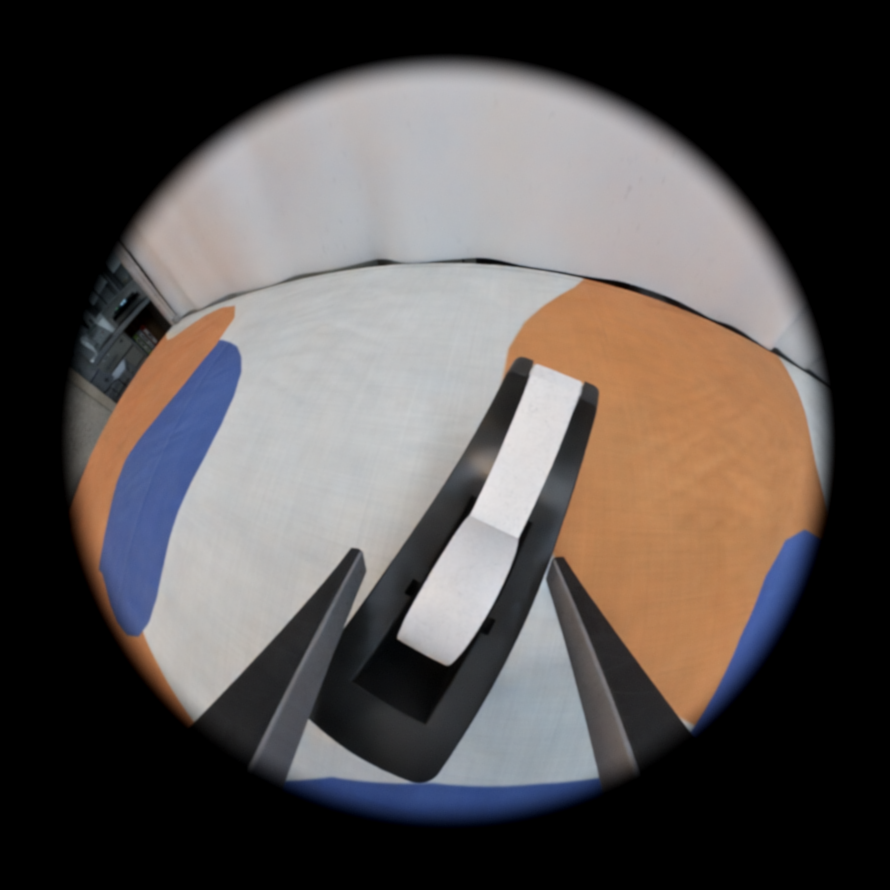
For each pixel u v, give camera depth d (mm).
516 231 223
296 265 300
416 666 77
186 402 209
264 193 186
